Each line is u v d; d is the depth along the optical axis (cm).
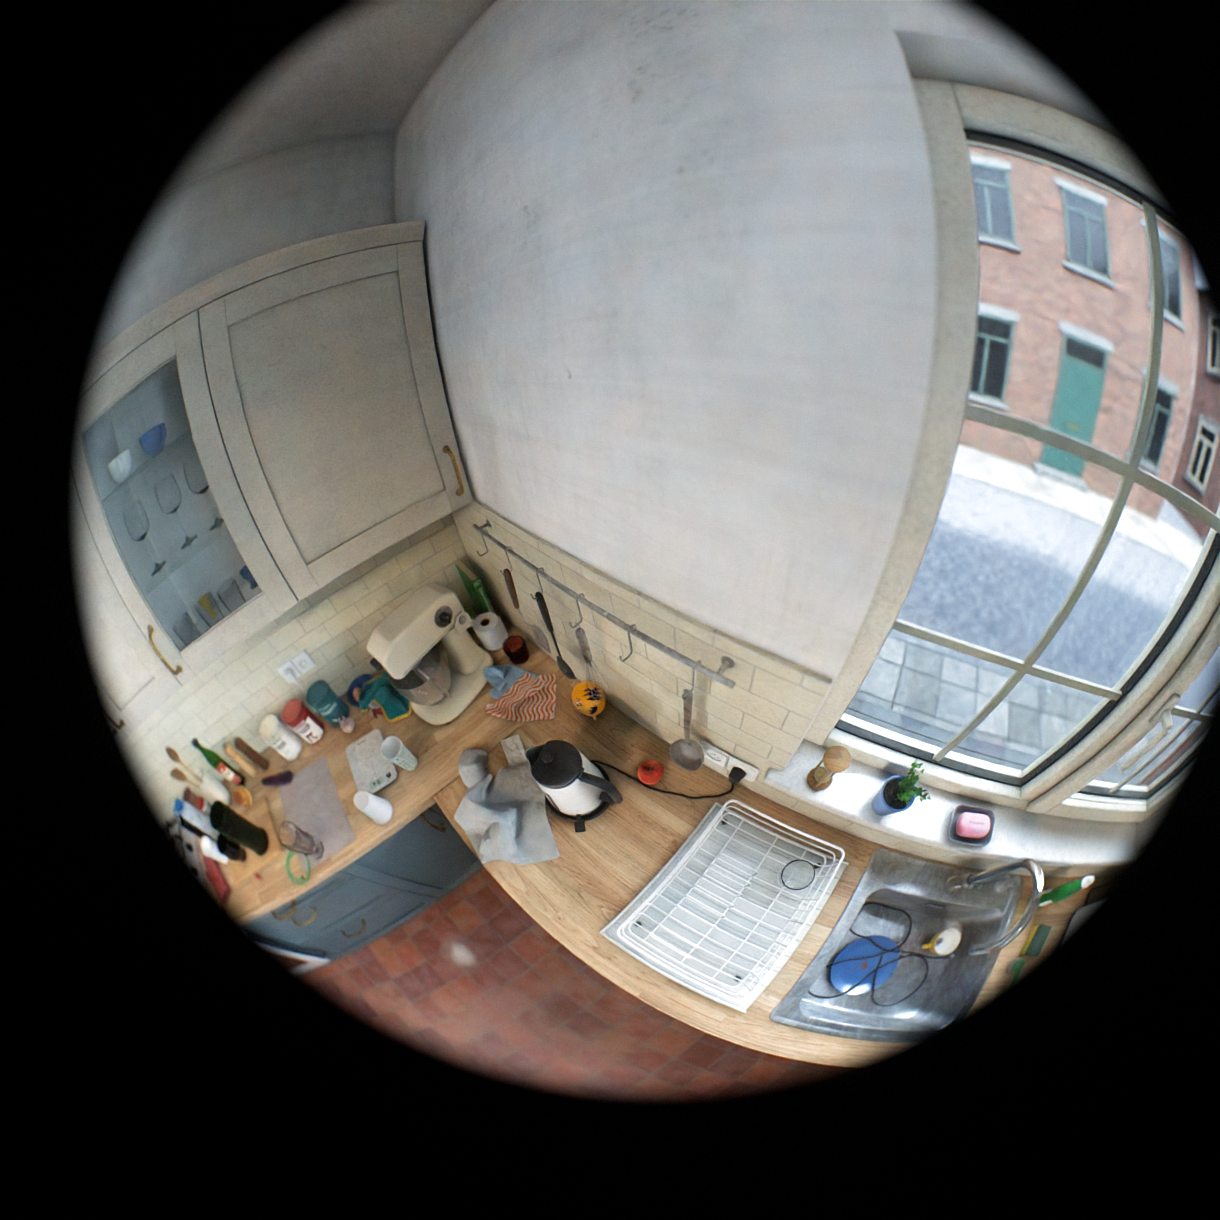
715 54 15.4
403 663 77.2
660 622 59.8
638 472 48.5
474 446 81.2
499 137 34.1
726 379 34.6
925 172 14.0
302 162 31.8
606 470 52.6
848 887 42.6
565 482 61.0
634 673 76.7
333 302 48.2
